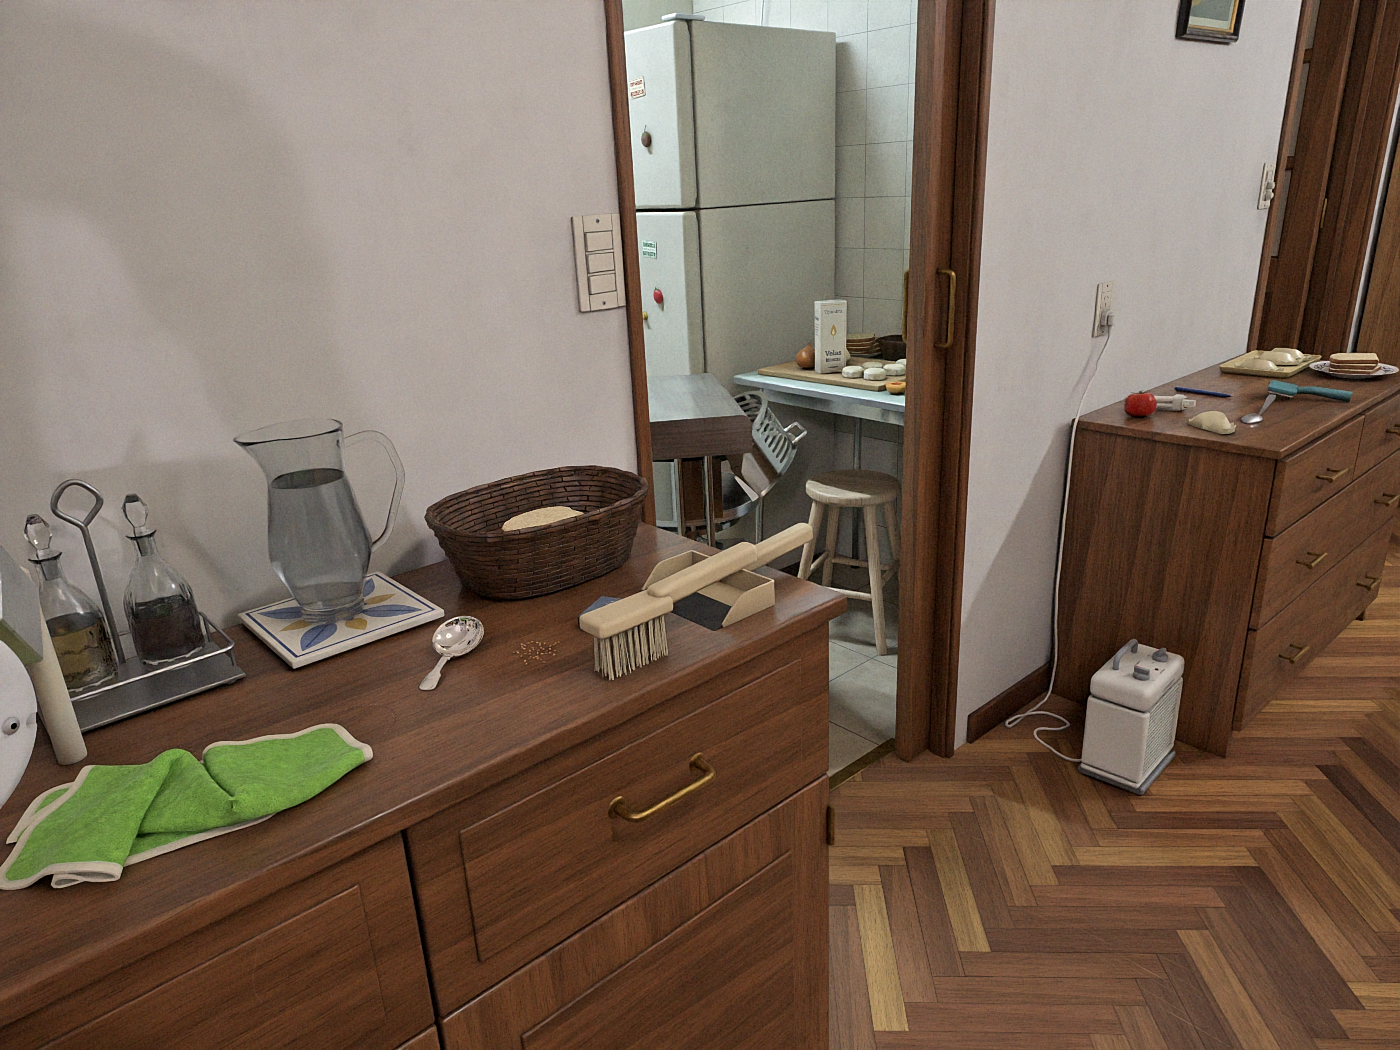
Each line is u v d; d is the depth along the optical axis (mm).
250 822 696
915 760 2194
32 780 767
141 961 625
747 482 2064
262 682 902
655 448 1961
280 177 979
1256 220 2695
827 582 2986
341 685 889
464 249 1129
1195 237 2458
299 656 923
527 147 1154
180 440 972
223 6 912
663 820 931
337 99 998
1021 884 1803
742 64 2601
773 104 2708
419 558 1183
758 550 1065
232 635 1003
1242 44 2380
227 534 1024
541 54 1139
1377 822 1927
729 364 2824
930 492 1985
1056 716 2333
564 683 873
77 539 932
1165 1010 1526
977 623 2162
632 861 914
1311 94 3295
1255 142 2568
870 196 2904
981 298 1875
